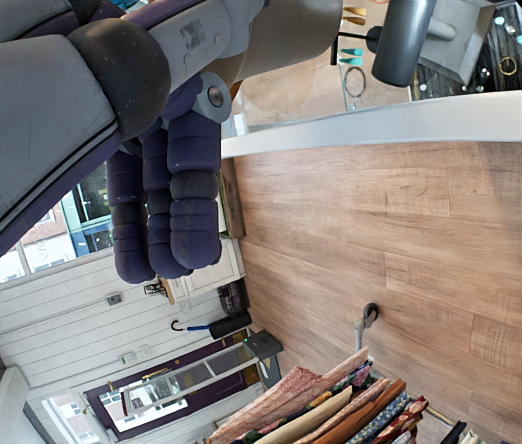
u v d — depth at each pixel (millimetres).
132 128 51
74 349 2603
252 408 1033
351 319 1692
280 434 938
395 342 1404
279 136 253
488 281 891
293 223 1968
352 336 1724
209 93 86
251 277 2903
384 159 1186
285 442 965
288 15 126
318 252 1811
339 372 1213
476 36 267
